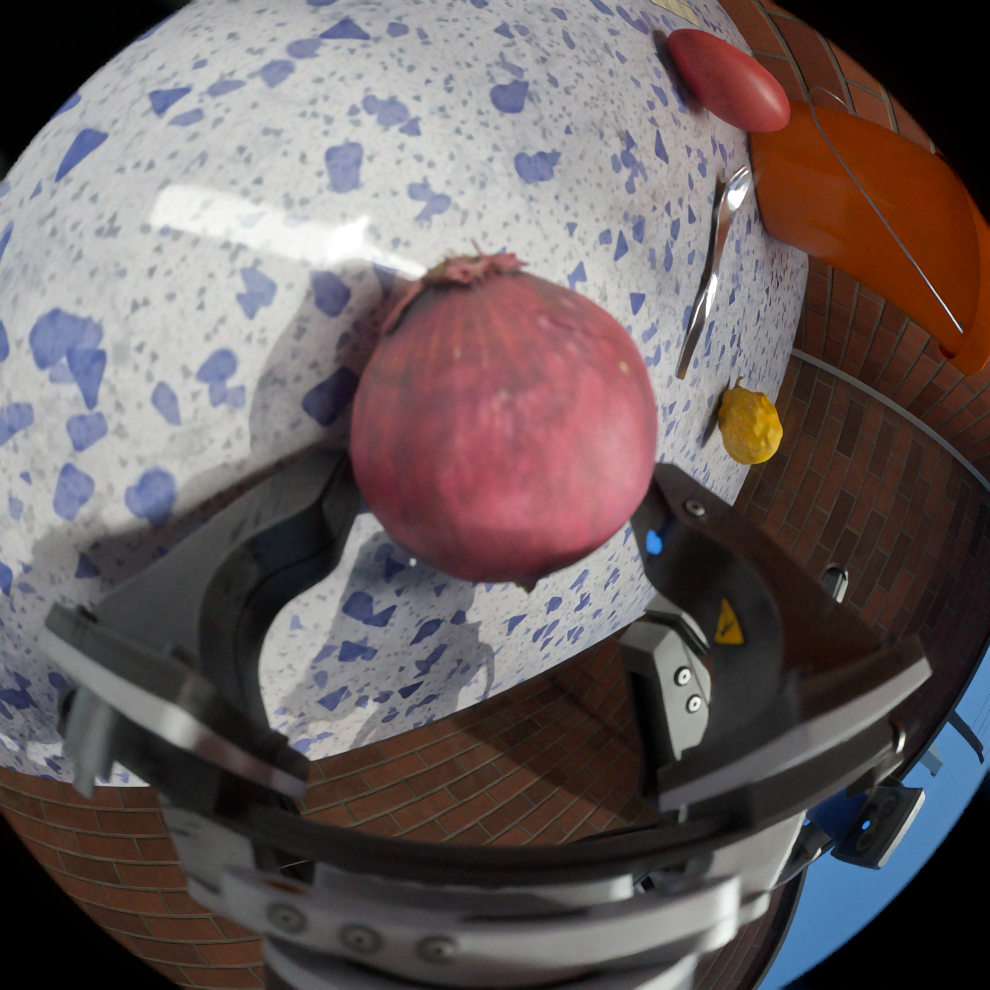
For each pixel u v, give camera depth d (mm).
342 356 94
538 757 1327
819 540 1086
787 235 229
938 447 671
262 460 92
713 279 204
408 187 79
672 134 120
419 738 1236
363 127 61
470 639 209
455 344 60
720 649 70
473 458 60
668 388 231
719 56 57
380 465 69
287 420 92
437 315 62
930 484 710
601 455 61
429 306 63
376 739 200
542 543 66
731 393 311
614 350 64
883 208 96
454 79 62
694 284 197
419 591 160
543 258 119
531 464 59
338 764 991
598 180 113
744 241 228
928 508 717
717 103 94
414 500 66
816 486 1107
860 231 138
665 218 150
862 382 900
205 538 65
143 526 74
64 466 51
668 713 87
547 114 85
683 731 87
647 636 97
